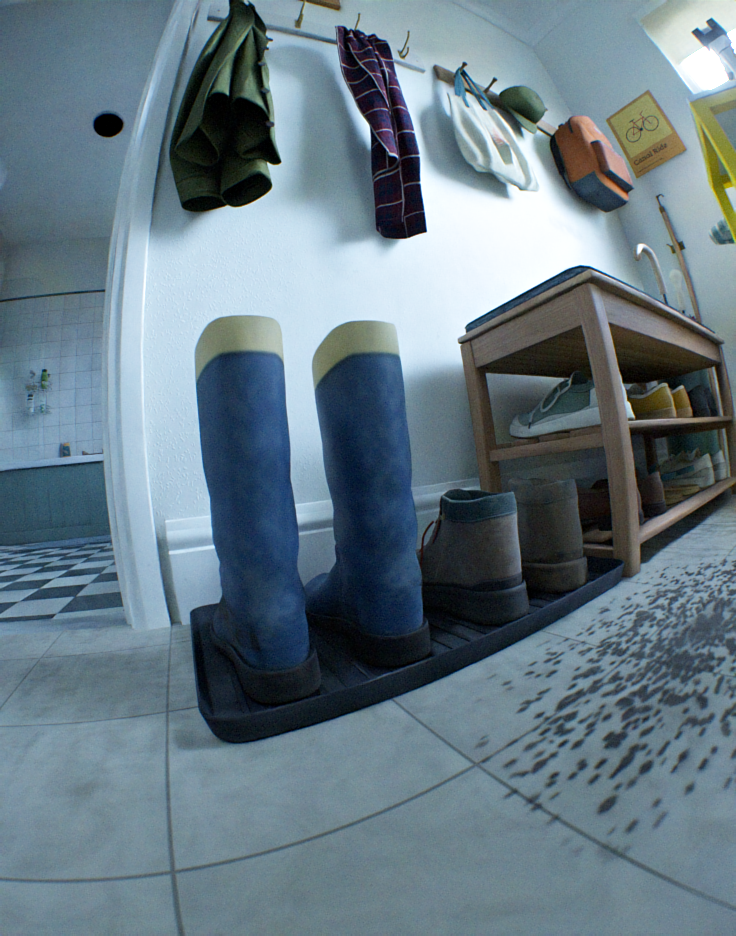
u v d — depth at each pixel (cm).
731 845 7.9
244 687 33.2
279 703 30.8
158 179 61.3
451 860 13.6
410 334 82.9
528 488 53.5
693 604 35.2
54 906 7.6
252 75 54.0
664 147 113.6
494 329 72.1
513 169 94.3
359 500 37.8
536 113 109.3
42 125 152.5
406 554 37.9
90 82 138.4
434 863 13.5
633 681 25.7
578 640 36.0
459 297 90.5
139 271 58.0
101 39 112.1
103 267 298.3
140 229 58.2
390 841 15.5
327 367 39.4
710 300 117.3
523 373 87.2
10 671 34.1
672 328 67.9
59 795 16.4
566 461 102.2
